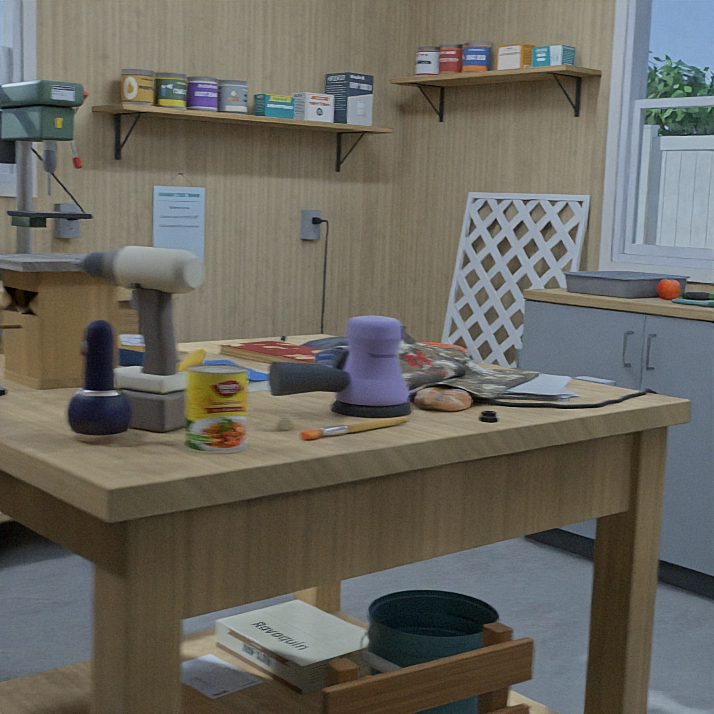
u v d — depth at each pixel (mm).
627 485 1926
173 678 1351
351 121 4426
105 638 1342
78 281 1826
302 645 2307
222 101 4100
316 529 1487
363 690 1316
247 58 4281
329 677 1330
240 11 4234
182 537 1334
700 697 2693
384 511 1563
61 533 1437
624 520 1950
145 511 1261
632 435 1917
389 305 4912
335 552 1514
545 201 4245
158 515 1308
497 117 4422
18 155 3546
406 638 1926
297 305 4587
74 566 3466
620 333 3497
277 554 1450
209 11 4149
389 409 1682
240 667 2335
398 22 4739
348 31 4575
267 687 2244
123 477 1277
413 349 1974
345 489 1511
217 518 1381
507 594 3356
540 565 3637
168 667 1345
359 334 1680
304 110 4309
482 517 1696
